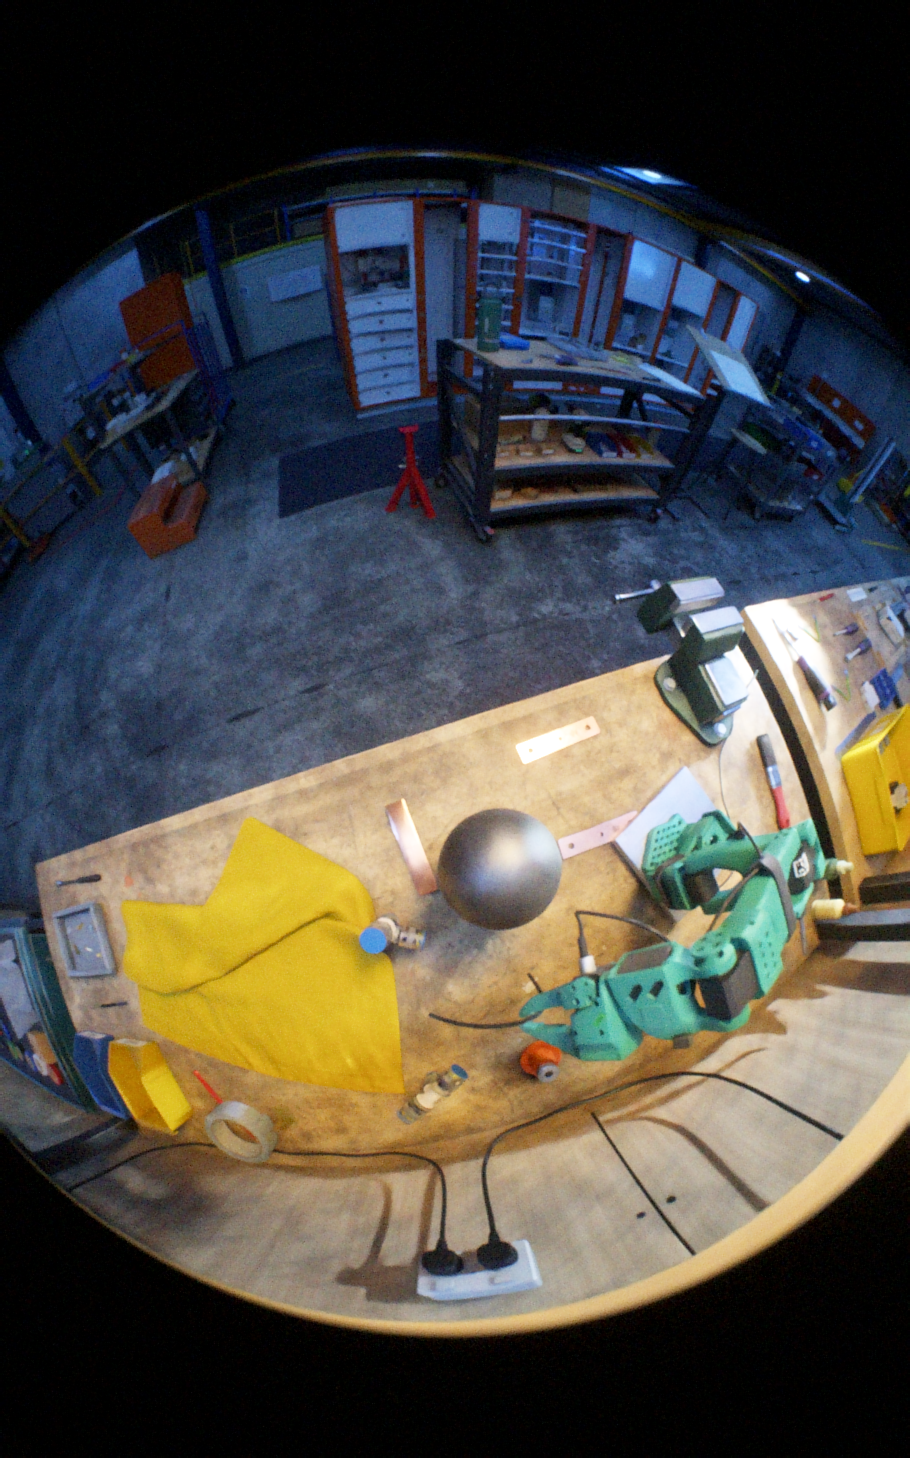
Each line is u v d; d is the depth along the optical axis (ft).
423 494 5.688
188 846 1.450
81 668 5.173
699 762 1.597
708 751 1.614
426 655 5.107
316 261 6.688
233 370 11.832
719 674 1.452
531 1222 0.475
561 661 5.099
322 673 5.021
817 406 11.779
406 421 7.453
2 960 0.882
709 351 2.825
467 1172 0.893
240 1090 1.049
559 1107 1.077
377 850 1.476
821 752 1.612
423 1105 0.958
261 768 4.586
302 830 1.495
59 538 7.190
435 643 5.169
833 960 1.078
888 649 1.925
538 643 5.186
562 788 1.561
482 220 2.133
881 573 7.204
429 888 1.415
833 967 1.028
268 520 6.159
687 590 1.417
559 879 0.966
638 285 3.817
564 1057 1.175
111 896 1.331
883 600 2.194
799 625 1.920
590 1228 0.353
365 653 5.118
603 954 1.331
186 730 4.747
